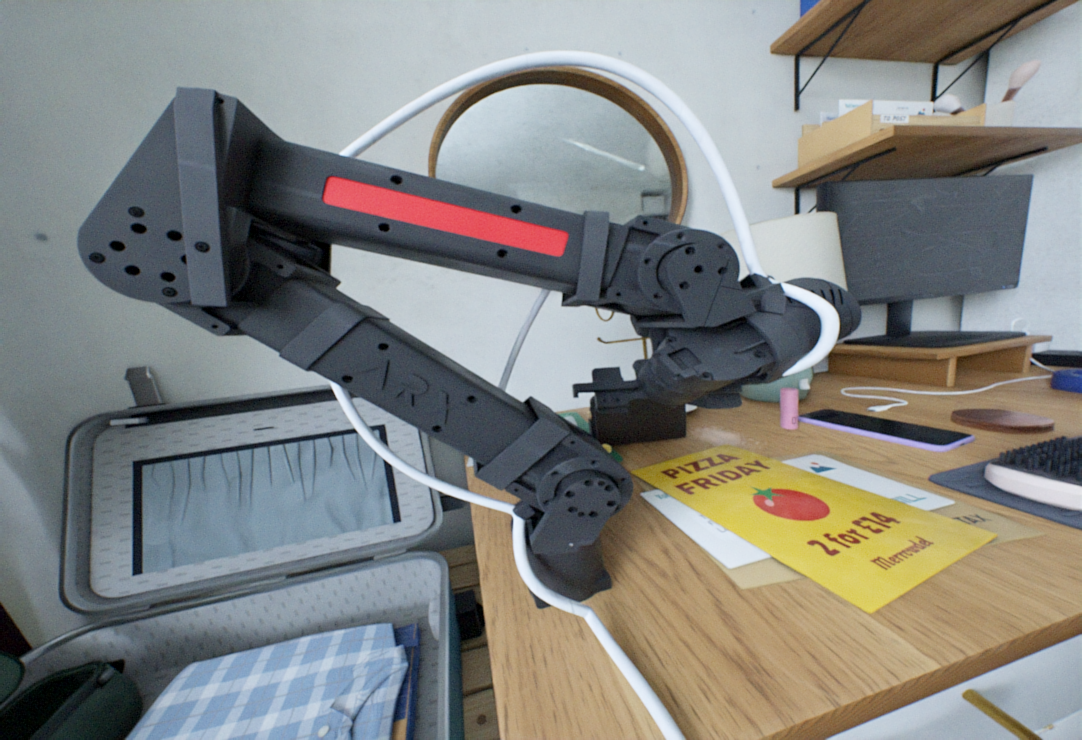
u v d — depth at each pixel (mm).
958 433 394
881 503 285
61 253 499
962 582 209
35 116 468
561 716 160
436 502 531
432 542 704
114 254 145
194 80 496
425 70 554
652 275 186
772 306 199
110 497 489
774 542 252
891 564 222
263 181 160
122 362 538
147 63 482
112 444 506
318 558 510
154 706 367
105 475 495
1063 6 622
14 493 539
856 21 608
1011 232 676
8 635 471
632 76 193
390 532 529
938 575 216
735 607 208
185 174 140
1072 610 186
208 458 519
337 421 562
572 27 588
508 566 262
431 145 547
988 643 174
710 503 309
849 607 200
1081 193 679
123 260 146
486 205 173
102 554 470
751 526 272
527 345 672
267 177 159
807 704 155
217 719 355
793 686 163
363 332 178
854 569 221
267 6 498
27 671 388
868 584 209
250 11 495
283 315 172
